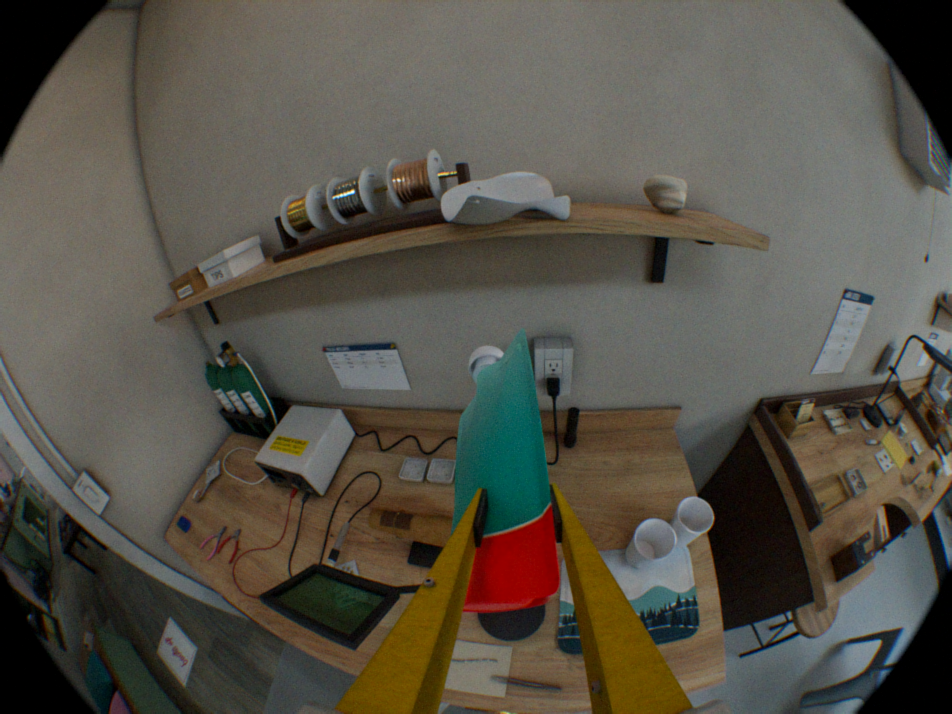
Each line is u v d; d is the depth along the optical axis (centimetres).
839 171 17.1
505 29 24.0
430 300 56.1
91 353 32.1
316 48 25.7
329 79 30.3
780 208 29.4
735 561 52.3
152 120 26.7
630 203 38.7
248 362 78.6
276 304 62.3
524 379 17.0
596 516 51.7
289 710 48.1
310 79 29.9
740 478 61.5
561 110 31.8
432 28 24.6
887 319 25.6
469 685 28.0
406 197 34.7
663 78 23.9
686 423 65.2
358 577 26.7
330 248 35.3
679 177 33.7
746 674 35.4
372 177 35.0
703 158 30.3
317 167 41.4
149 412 53.1
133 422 46.5
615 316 51.7
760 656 38.6
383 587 25.3
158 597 73.9
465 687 27.7
